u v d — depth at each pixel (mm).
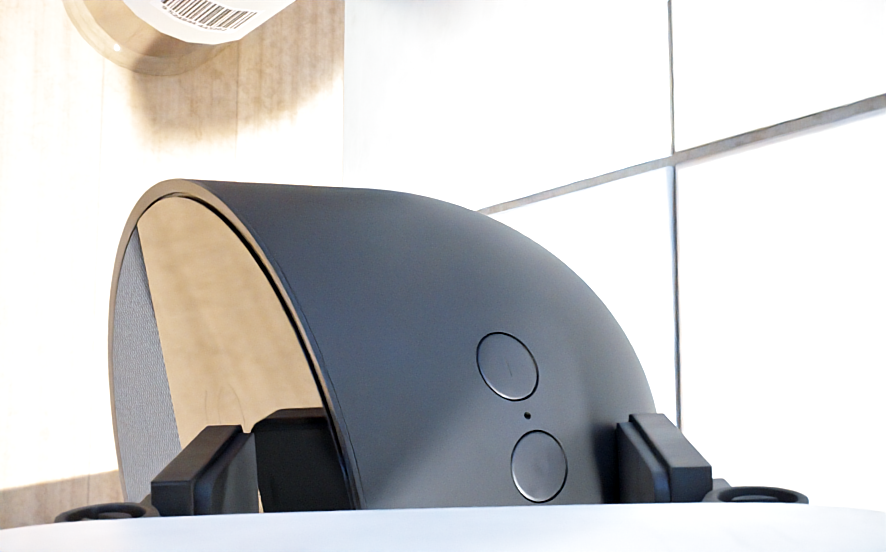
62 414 356
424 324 181
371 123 443
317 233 188
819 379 263
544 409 184
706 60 299
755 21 286
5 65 358
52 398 355
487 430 178
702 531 106
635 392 205
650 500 161
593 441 189
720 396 288
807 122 275
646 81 318
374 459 168
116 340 249
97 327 364
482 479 176
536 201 360
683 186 303
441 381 177
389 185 429
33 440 351
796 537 104
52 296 358
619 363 203
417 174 413
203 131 387
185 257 208
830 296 262
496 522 110
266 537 107
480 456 176
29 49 362
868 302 254
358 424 169
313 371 173
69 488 355
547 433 184
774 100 280
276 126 400
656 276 310
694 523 110
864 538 106
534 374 186
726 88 293
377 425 170
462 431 176
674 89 309
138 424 245
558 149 348
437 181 402
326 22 414
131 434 251
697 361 295
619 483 193
